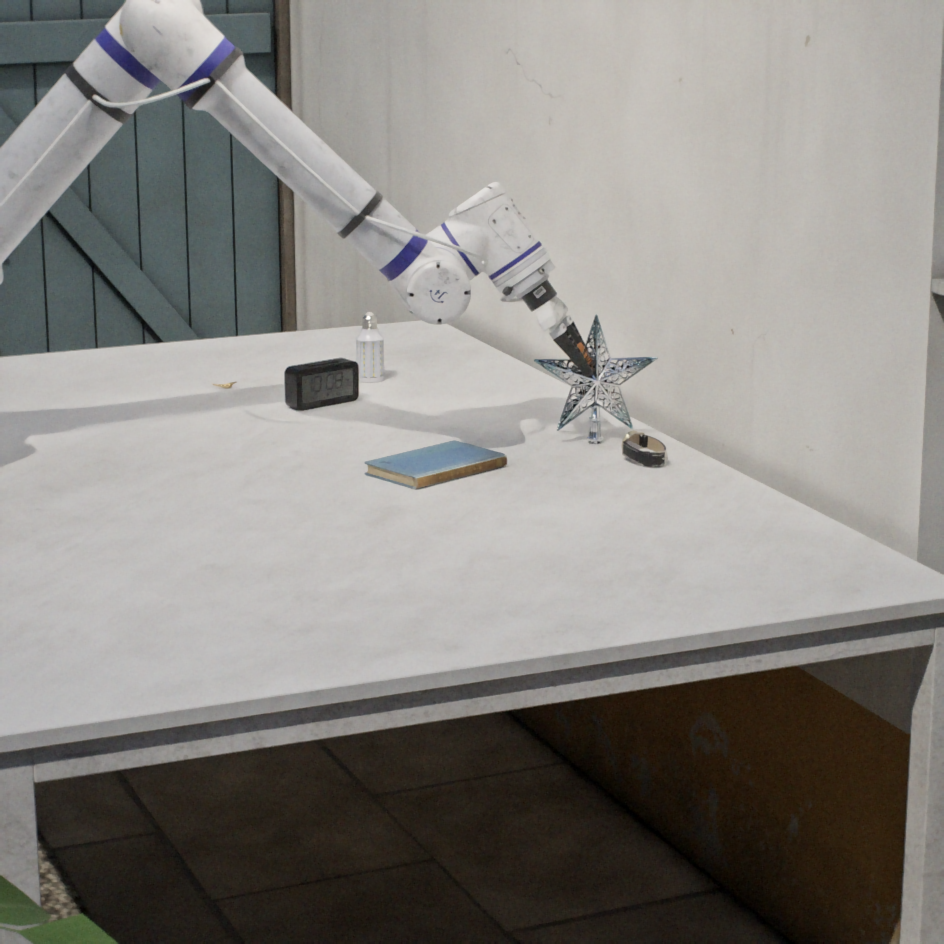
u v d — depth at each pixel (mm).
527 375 4298
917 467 3283
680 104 3802
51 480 3627
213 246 5540
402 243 3602
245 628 2963
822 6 3379
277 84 5502
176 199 5476
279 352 4488
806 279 3502
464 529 3371
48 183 3661
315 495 3542
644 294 3992
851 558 3234
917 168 3203
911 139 3209
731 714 3868
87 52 3639
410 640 2918
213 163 5490
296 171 3558
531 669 2861
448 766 4468
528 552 3265
